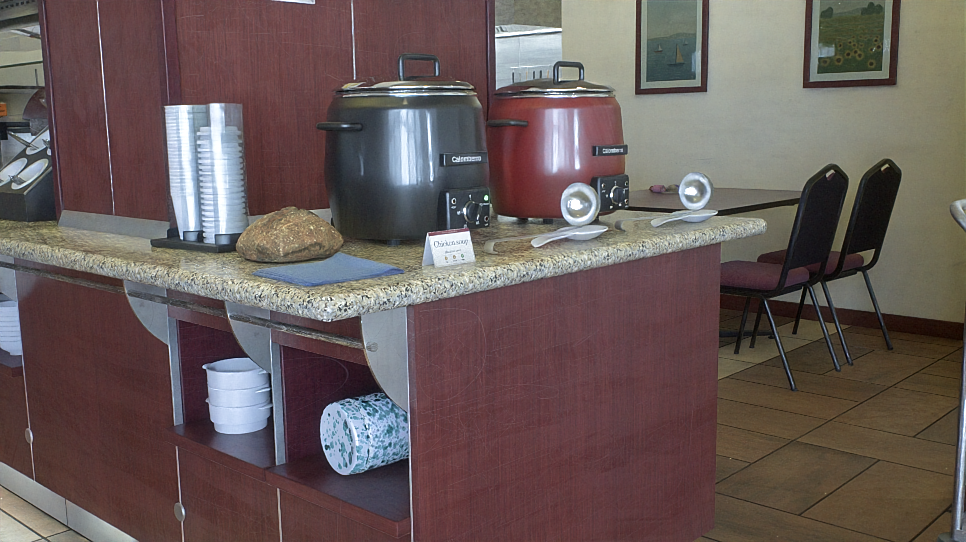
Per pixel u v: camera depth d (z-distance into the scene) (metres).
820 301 5.408
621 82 6.120
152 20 2.028
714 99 5.691
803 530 2.691
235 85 2.134
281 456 1.851
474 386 1.642
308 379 1.871
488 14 2.686
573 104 2.197
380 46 2.424
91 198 2.330
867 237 4.542
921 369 4.367
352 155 1.874
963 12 4.714
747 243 5.668
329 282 1.480
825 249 4.247
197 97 2.069
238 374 2.005
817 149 5.305
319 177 2.326
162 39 1.996
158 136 2.074
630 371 1.988
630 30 6.024
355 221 1.908
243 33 2.135
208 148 1.860
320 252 1.743
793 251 4.008
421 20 2.516
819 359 4.573
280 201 2.251
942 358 4.561
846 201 5.232
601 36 6.178
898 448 3.338
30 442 2.674
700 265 2.151
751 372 4.361
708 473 2.273
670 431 2.128
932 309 4.998
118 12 2.122
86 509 2.487
